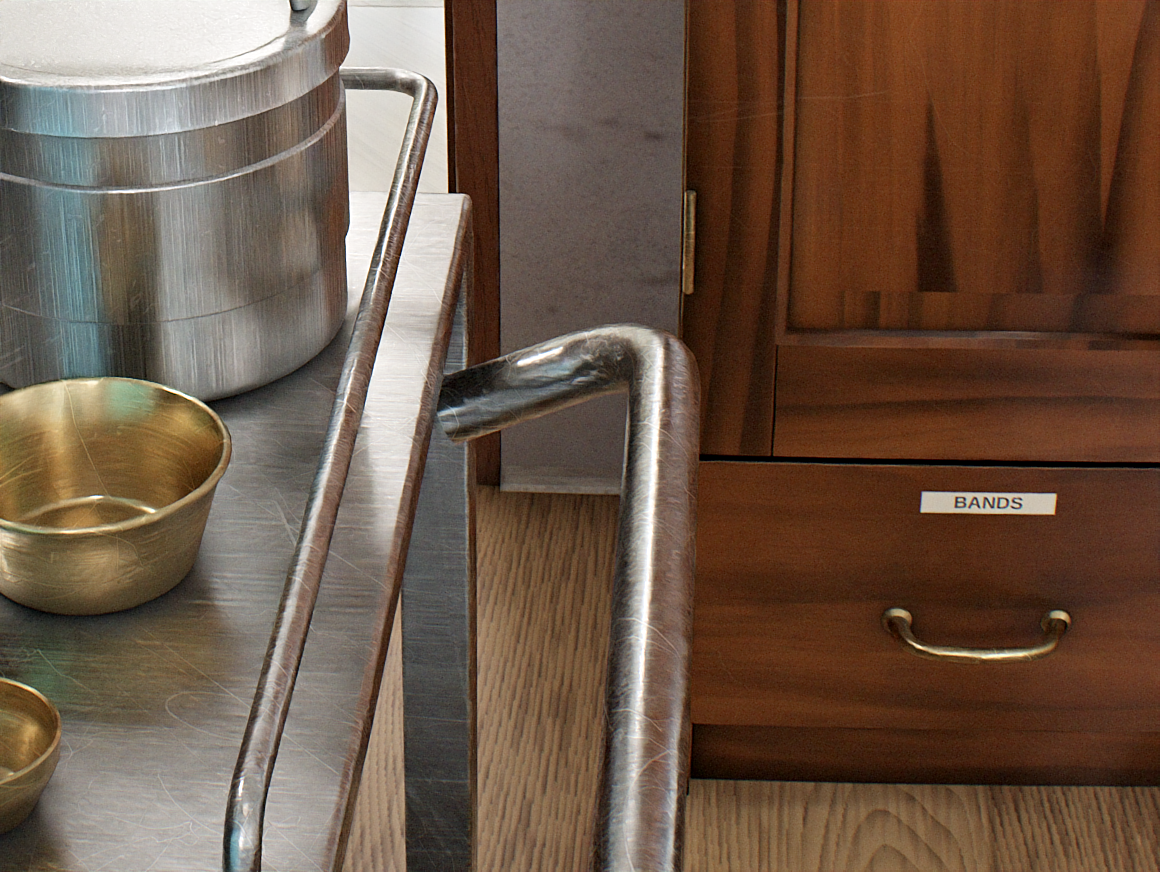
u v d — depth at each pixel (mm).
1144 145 1606
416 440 748
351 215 882
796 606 1770
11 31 771
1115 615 1731
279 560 695
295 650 576
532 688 2008
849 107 1631
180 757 619
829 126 1641
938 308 1675
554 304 2209
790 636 1780
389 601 677
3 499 712
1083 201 1627
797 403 1712
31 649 663
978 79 1609
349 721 628
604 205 2167
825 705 1797
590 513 2231
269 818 596
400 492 722
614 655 668
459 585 925
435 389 780
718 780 1885
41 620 675
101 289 752
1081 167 1619
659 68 2113
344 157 789
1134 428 1676
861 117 1633
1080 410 1678
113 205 742
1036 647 1708
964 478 1711
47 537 654
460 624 931
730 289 1689
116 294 752
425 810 965
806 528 1746
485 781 1906
